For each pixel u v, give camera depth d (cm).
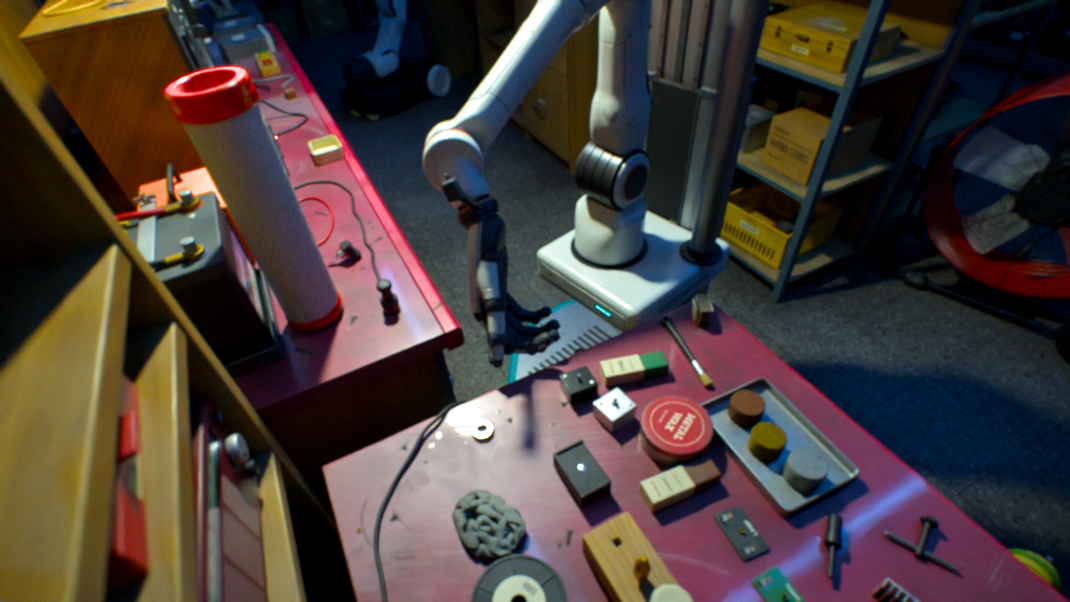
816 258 198.8
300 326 82.3
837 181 171.3
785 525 60.6
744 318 194.2
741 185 217.2
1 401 29.9
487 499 65.4
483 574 55.5
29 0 139.6
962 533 58.2
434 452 72.0
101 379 30.8
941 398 162.8
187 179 98.3
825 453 66.1
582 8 73.5
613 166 96.7
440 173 74.7
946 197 191.4
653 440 66.1
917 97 163.7
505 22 317.0
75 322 34.4
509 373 152.2
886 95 171.7
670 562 59.0
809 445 67.1
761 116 185.3
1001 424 154.7
